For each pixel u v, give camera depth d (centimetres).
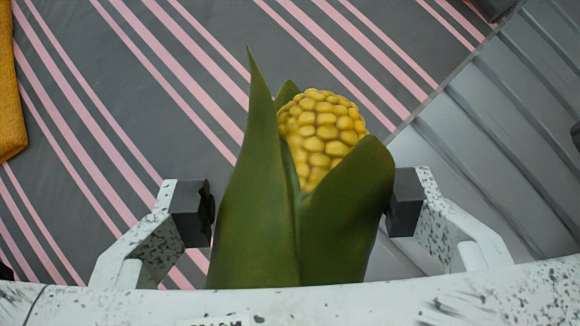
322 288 7.2
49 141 27.1
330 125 10.3
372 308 6.7
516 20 29.5
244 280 10.5
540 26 29.5
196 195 10.6
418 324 6.3
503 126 27.7
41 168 26.7
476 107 27.9
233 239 10.9
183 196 10.6
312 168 10.1
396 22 29.0
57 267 25.3
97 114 27.5
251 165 11.0
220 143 27.1
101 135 27.2
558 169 27.1
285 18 29.0
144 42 28.6
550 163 27.2
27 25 29.1
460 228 9.1
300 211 9.8
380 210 10.9
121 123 27.4
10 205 26.1
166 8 29.2
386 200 10.6
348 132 10.3
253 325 6.5
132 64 28.2
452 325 6.2
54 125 27.3
